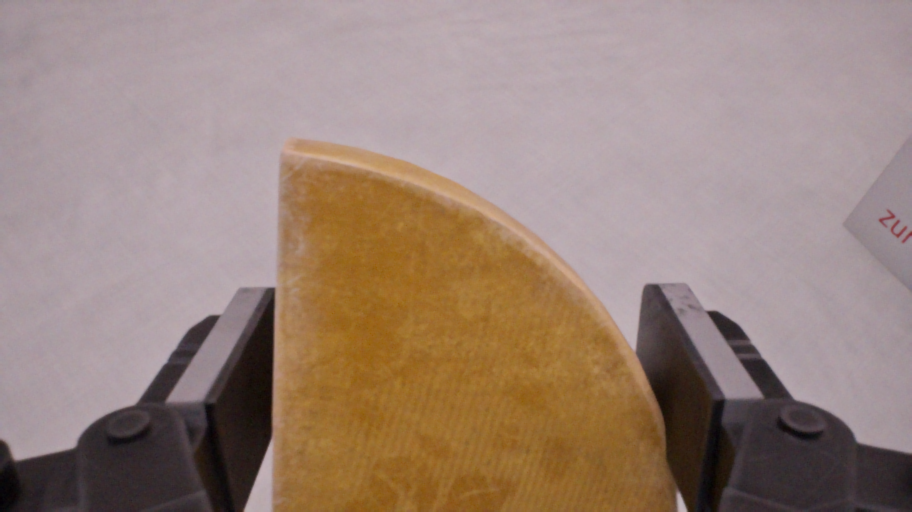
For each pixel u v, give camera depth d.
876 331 0.377
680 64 0.517
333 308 0.100
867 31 0.557
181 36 0.507
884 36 0.554
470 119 0.467
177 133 0.444
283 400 0.102
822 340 0.371
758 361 0.105
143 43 0.499
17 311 0.357
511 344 0.105
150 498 0.074
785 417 0.082
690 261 0.400
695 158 0.454
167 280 0.374
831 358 0.365
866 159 0.462
